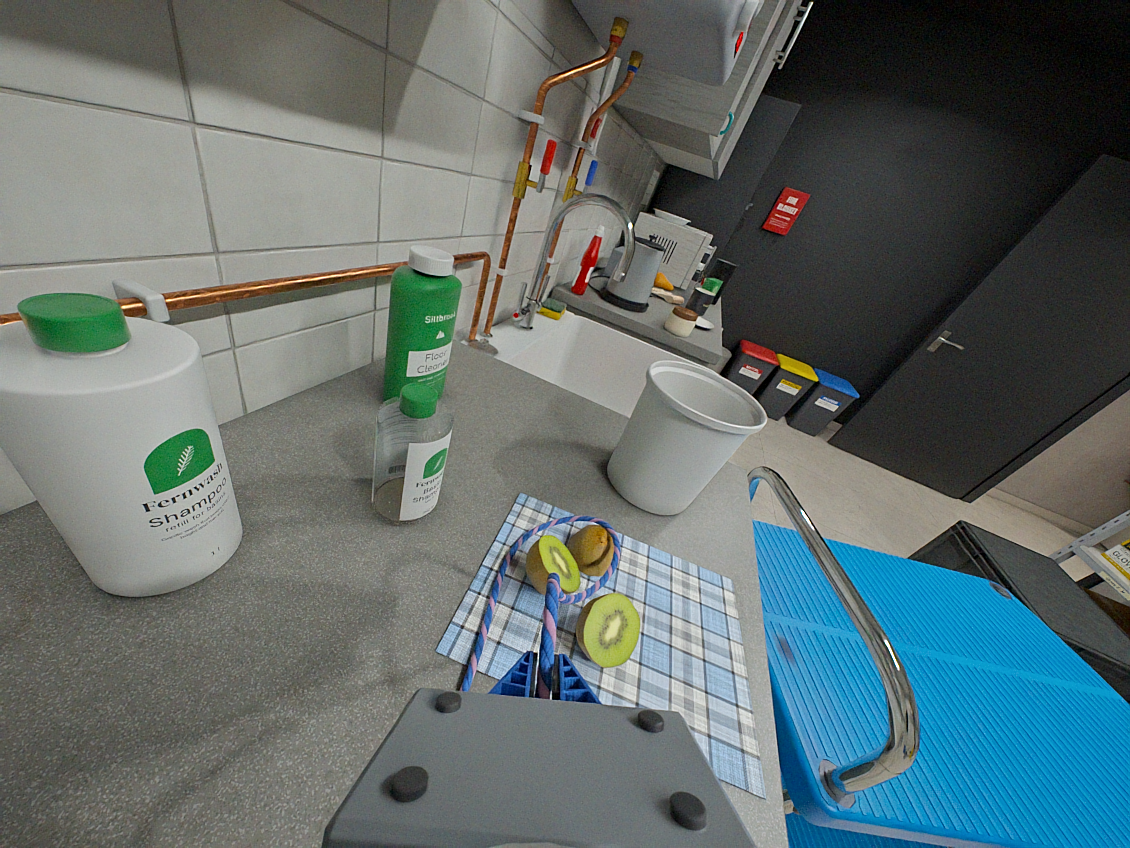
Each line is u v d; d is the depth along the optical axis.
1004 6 1.986
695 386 0.539
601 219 1.463
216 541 0.293
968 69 2.250
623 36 0.638
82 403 0.187
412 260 0.440
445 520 0.408
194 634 0.270
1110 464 2.858
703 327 1.383
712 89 0.938
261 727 0.242
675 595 0.412
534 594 0.367
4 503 0.302
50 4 0.221
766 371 3.052
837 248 2.831
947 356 2.597
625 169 1.443
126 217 0.290
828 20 2.348
